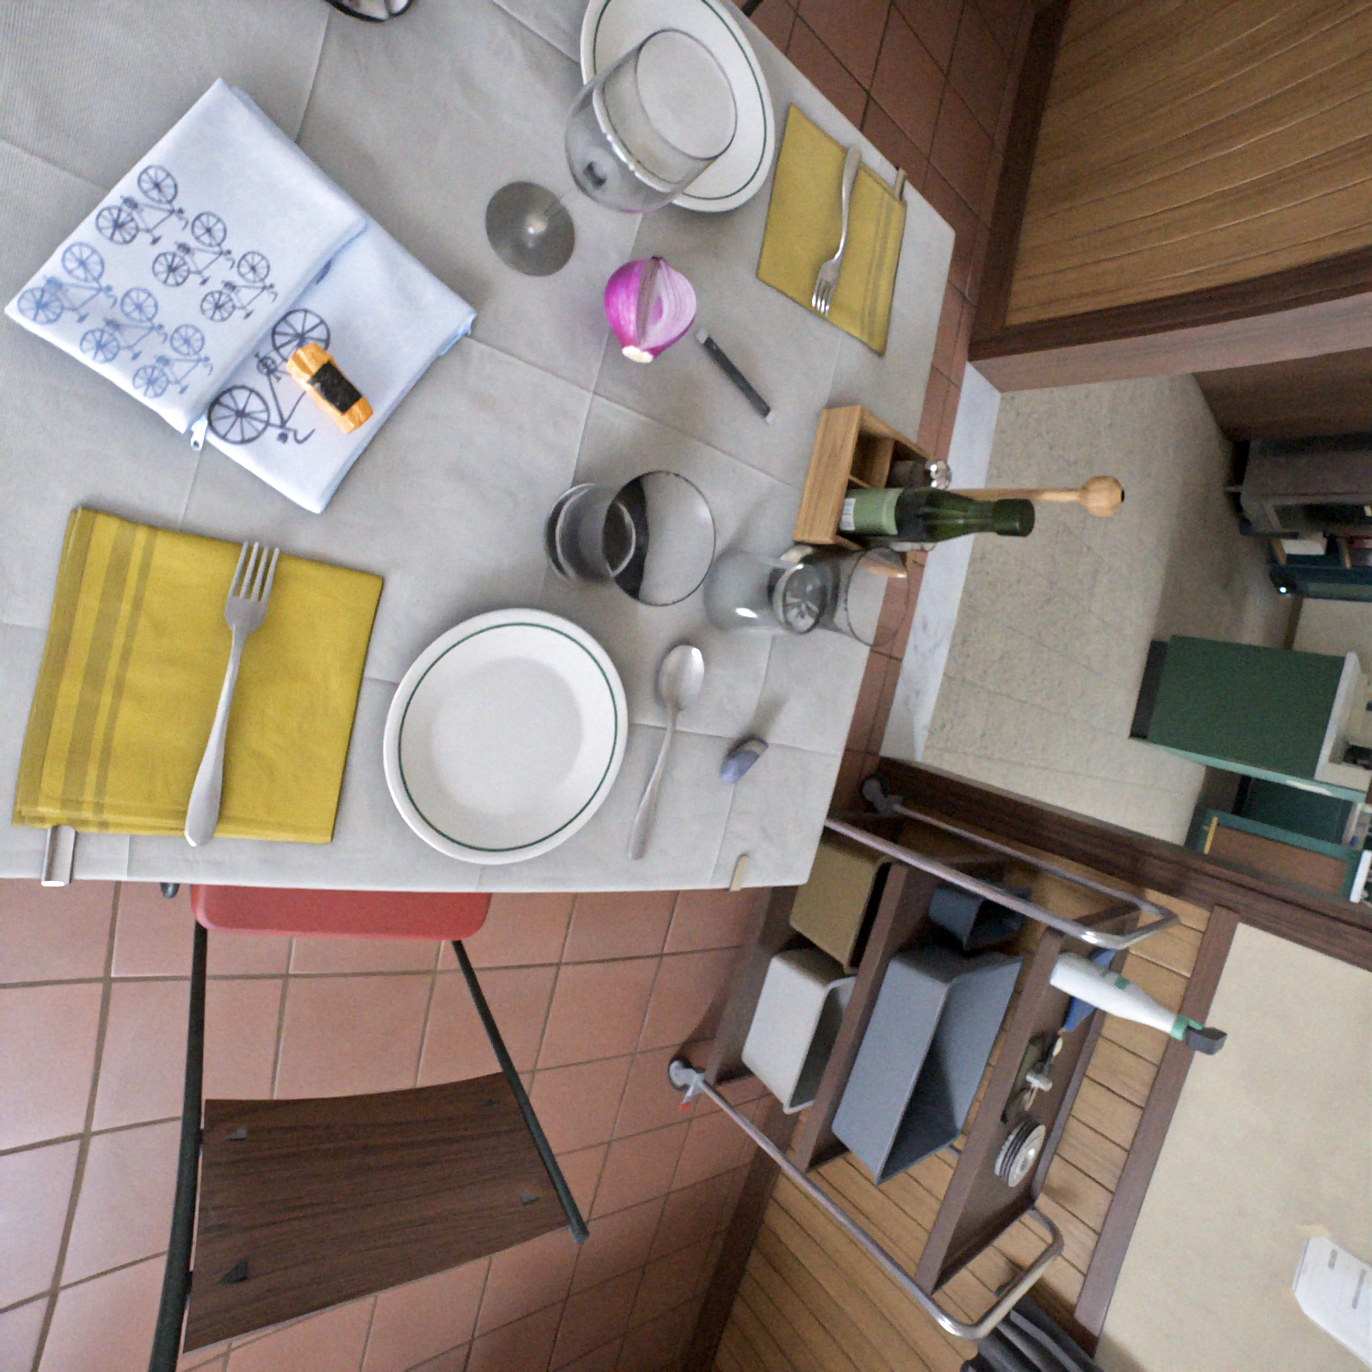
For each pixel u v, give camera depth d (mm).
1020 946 1604
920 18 1643
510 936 1424
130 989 1003
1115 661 3135
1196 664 3218
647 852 622
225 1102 543
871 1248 1198
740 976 1636
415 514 452
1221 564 4134
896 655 2019
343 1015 1233
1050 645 2643
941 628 2133
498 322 457
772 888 1612
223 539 385
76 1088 976
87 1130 996
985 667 2347
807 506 642
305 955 1173
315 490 402
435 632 475
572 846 574
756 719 671
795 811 730
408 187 401
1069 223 1765
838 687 734
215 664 393
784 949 1723
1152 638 3440
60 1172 982
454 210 422
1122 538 2956
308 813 441
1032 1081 1132
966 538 2137
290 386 383
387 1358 1422
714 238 544
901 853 1348
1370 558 4318
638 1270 1904
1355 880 3853
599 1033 1618
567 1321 1763
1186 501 3481
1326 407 3142
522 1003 1472
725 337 569
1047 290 1803
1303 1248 1083
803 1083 1671
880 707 2017
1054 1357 1303
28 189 299
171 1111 1067
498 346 460
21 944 906
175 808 391
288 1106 575
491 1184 588
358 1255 486
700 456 577
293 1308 435
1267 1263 1114
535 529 504
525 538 501
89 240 304
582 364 500
